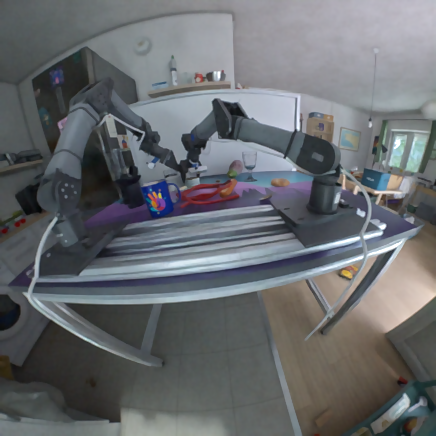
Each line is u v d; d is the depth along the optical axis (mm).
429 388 271
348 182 1630
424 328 431
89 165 627
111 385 396
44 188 108
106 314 787
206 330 827
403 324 544
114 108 237
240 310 972
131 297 193
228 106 327
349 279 1134
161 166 804
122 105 256
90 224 345
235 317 923
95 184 708
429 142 1791
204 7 497
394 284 1012
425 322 421
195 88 892
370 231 209
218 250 196
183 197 462
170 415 366
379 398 370
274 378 576
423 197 2380
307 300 1020
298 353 690
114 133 690
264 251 192
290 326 851
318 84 2080
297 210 260
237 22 725
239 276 191
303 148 218
